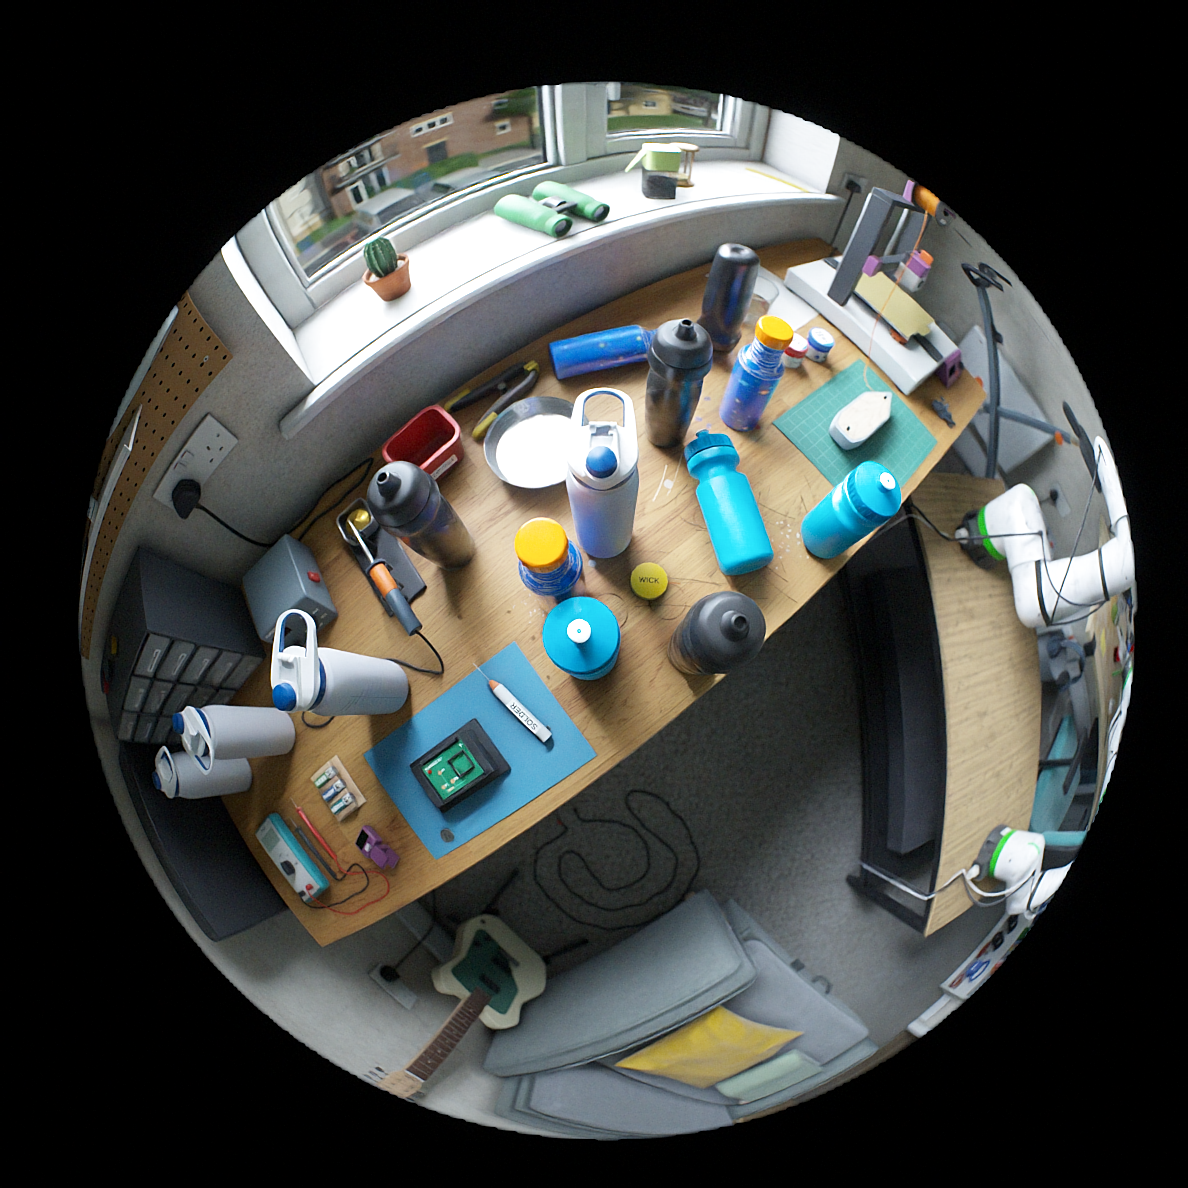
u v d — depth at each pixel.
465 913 1.240
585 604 0.434
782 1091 0.623
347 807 0.558
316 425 0.543
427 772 0.550
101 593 0.279
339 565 0.632
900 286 1.160
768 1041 0.673
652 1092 0.694
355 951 0.795
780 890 1.252
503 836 0.568
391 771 0.579
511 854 1.283
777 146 0.520
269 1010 0.257
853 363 0.698
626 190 0.560
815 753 1.334
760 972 0.819
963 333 1.048
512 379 0.684
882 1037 0.994
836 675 1.375
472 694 0.599
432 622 0.617
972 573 0.848
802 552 0.634
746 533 0.561
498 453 0.647
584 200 0.495
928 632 1.145
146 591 0.332
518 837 1.293
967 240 0.539
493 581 0.627
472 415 0.673
